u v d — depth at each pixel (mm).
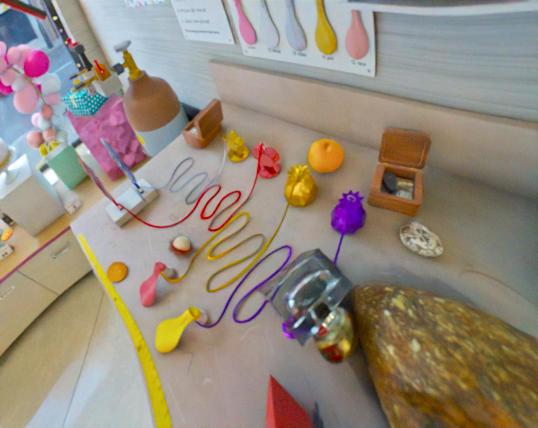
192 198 568
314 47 498
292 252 381
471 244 289
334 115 530
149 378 283
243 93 744
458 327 205
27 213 1086
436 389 186
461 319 211
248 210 493
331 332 233
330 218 405
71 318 1082
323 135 581
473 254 282
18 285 996
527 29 241
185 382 271
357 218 343
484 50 270
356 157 490
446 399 183
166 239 492
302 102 587
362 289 260
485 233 294
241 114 763
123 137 1328
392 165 429
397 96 405
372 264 307
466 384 183
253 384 253
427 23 304
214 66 778
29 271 1023
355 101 468
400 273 287
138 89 900
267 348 272
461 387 183
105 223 573
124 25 1163
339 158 468
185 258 441
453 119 319
